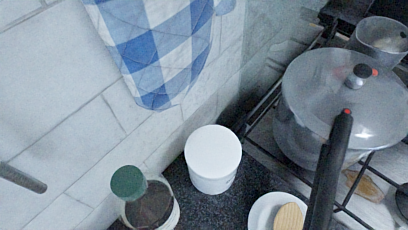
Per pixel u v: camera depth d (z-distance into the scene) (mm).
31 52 177
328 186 336
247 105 768
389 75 439
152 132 387
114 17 180
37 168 244
